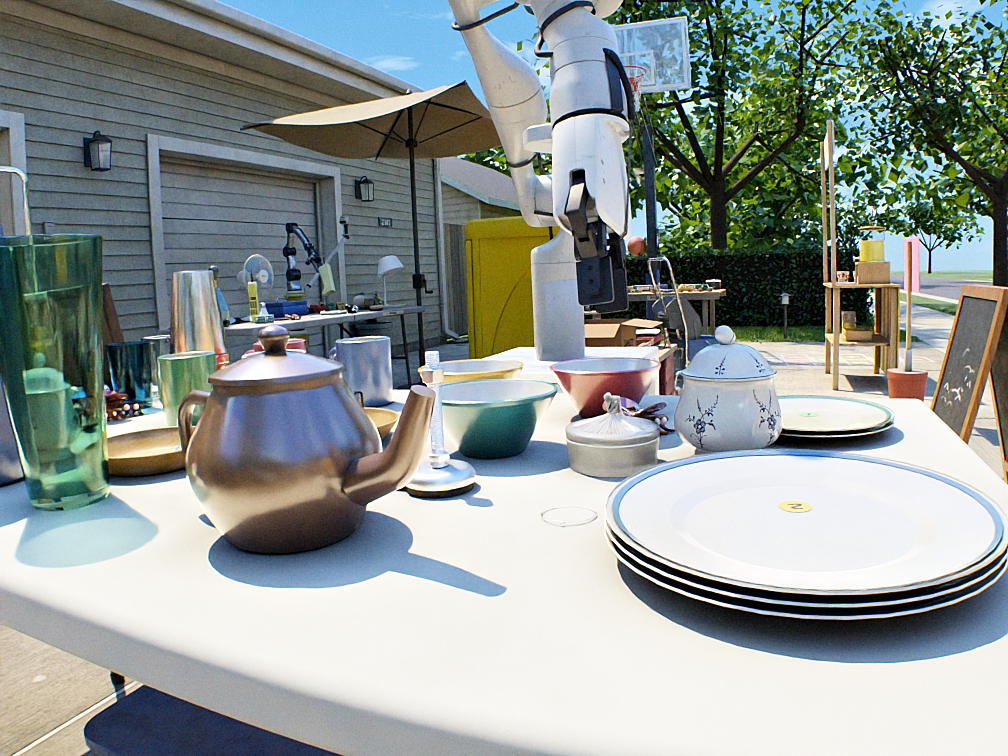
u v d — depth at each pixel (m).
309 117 4.934
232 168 6.150
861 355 6.674
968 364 2.023
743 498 0.448
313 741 0.293
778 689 0.261
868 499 0.423
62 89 4.268
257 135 6.199
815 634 0.301
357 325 7.589
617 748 0.239
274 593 0.376
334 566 0.415
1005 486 0.474
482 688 0.279
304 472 0.410
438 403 0.558
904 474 0.435
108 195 4.710
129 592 0.373
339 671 0.294
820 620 0.314
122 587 0.379
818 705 0.247
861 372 5.605
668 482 0.467
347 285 7.677
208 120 5.613
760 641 0.301
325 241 7.479
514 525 0.477
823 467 0.473
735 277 10.680
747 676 0.274
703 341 4.940
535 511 0.504
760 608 0.300
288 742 0.884
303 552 0.438
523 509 0.510
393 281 8.577
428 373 0.551
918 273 3.315
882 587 0.284
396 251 8.644
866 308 10.011
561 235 1.172
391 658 0.306
